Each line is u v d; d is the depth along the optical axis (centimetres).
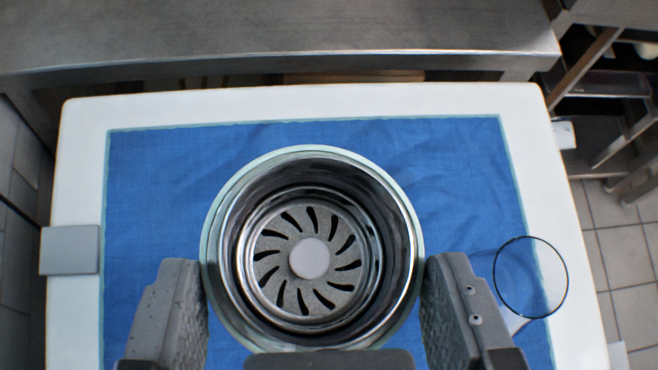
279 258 19.6
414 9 66.0
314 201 20.2
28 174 73.5
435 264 16.1
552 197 58.0
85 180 52.0
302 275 18.5
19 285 67.3
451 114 60.4
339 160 16.4
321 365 8.9
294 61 62.8
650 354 140.4
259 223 19.8
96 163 52.9
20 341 65.2
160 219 51.4
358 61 64.3
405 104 60.1
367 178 16.9
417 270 17.2
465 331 13.4
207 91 57.8
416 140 58.4
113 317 47.2
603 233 153.9
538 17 68.7
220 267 15.3
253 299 18.2
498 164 58.6
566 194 58.4
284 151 17.5
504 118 61.2
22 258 69.3
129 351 12.4
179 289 14.4
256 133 56.3
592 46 88.0
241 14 62.3
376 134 58.0
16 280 66.4
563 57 100.5
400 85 61.2
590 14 68.4
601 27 89.3
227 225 16.1
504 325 13.5
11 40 57.4
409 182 56.3
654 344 141.8
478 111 61.1
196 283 15.6
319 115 58.2
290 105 58.2
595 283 147.1
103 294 47.8
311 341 17.4
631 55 103.9
